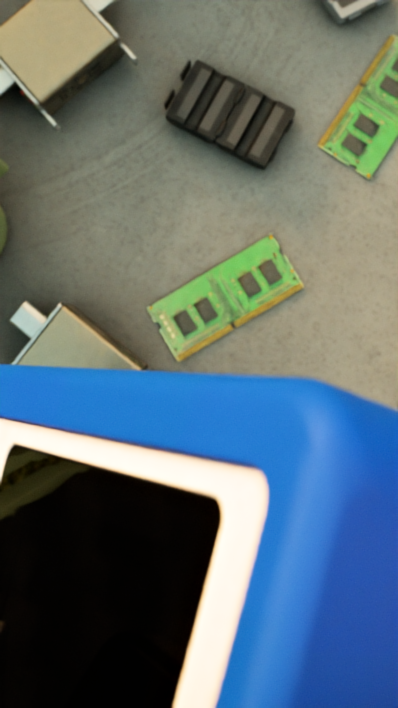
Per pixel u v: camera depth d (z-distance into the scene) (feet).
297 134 1.503
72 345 1.425
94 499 0.317
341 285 1.507
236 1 1.501
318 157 1.503
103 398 0.329
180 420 0.279
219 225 1.510
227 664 0.225
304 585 0.217
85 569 0.308
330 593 0.219
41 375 0.388
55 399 0.365
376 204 1.502
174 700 0.243
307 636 0.216
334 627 0.221
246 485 0.244
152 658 0.258
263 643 0.217
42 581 0.333
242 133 1.463
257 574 0.226
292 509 0.223
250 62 1.503
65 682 0.297
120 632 0.277
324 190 1.504
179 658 0.247
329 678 0.221
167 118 1.476
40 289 1.521
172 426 0.282
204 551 0.252
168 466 0.281
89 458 0.327
